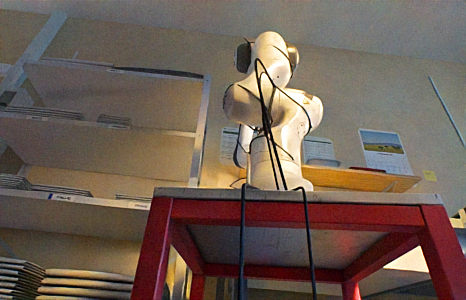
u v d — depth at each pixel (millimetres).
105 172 1631
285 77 788
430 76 2410
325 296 1378
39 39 2207
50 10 2449
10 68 2032
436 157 1928
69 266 1360
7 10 2464
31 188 1117
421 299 1406
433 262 332
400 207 362
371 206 366
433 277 332
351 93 2223
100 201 1085
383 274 827
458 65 2552
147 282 334
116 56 2242
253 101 682
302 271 666
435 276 329
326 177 1631
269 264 671
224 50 2395
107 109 1734
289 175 503
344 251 547
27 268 986
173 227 399
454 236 335
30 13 2468
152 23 2481
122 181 1637
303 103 690
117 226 1270
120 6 2373
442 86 2365
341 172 1575
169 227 380
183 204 390
